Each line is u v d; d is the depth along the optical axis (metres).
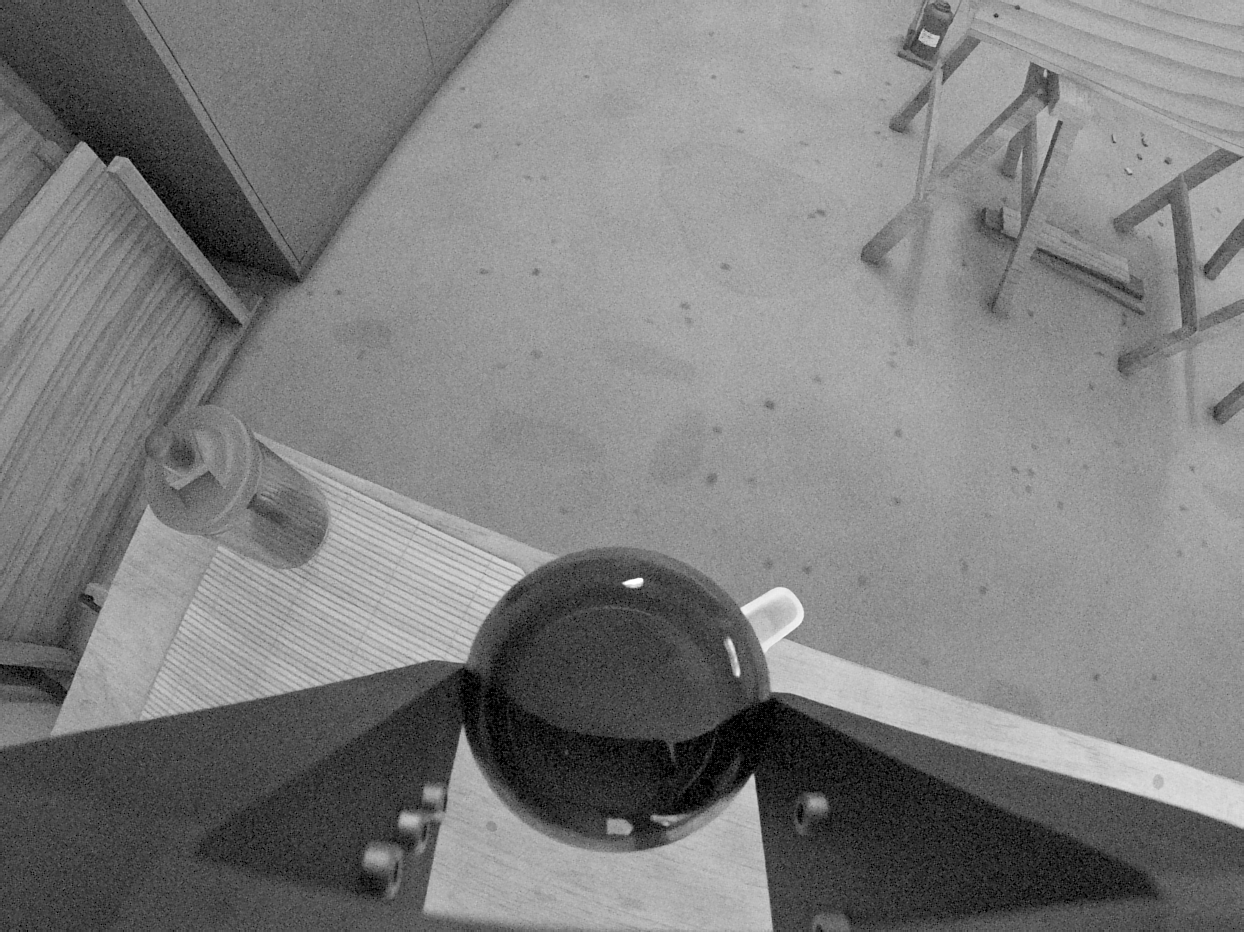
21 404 1.028
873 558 1.401
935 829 0.056
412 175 1.733
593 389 1.522
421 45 1.648
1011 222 1.656
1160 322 1.635
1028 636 1.342
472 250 1.647
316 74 1.314
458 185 1.719
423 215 1.685
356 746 0.056
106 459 1.283
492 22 1.961
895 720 0.451
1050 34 0.902
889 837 0.065
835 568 1.394
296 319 1.579
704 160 1.757
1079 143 1.871
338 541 0.486
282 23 1.136
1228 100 0.856
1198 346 1.614
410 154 1.760
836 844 0.077
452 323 1.575
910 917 0.056
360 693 0.077
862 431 1.498
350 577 0.477
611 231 1.669
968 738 0.445
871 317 1.599
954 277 1.650
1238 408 1.448
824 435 1.493
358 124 1.552
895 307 1.611
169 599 0.470
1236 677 1.294
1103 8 0.824
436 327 1.572
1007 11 0.903
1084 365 1.574
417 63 1.672
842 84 1.891
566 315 1.585
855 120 1.835
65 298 1.060
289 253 1.505
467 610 0.471
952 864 0.052
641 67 1.889
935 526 1.426
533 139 1.777
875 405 1.520
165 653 0.455
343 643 0.461
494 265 1.631
